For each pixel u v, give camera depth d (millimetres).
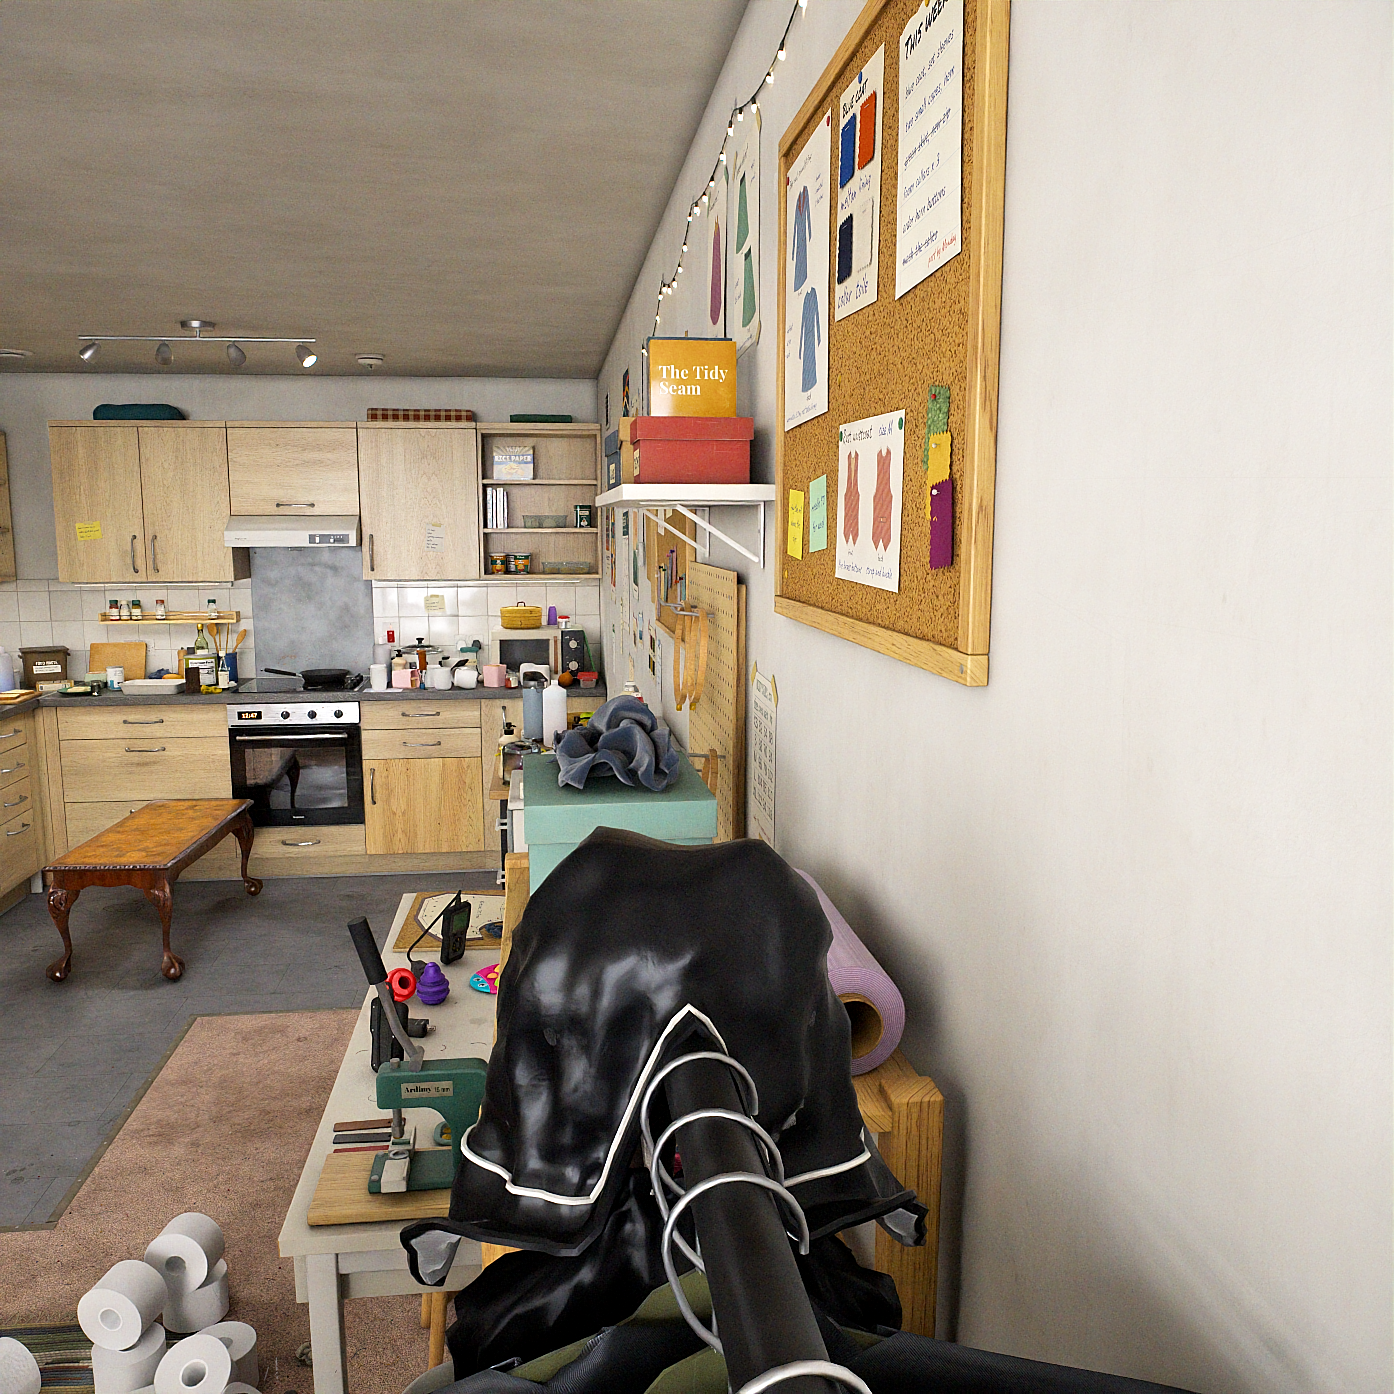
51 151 2280
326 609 5976
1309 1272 470
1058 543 694
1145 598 594
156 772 5430
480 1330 488
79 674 5868
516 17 1689
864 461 1063
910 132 913
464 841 5666
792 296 1344
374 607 6006
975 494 785
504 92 1988
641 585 3587
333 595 5970
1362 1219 439
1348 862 445
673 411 1623
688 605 2093
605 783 1237
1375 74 420
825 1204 492
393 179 2494
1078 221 658
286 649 5979
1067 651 685
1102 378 635
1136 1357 614
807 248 1266
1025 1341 760
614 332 4526
